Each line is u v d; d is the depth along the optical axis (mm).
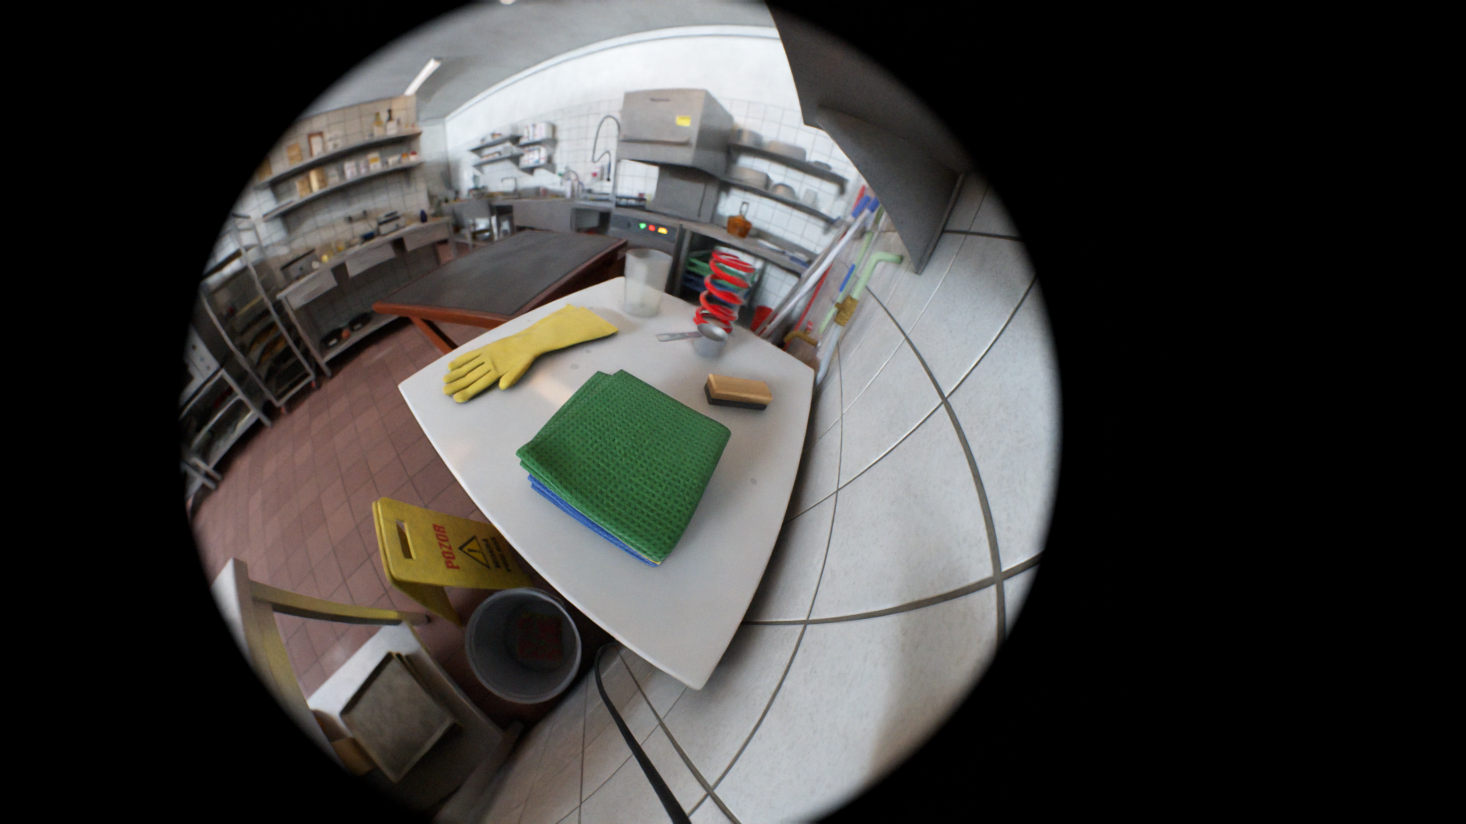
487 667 491
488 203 2561
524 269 903
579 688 551
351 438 1113
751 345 482
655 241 1739
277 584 464
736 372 412
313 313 1302
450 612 643
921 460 114
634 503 198
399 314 713
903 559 90
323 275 975
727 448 308
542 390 339
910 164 97
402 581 345
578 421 245
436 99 1534
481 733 361
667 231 1628
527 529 223
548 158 2303
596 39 871
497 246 1166
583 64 1186
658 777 55
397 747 217
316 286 967
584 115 1693
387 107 668
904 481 124
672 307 543
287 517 697
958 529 59
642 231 1741
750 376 411
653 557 179
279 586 465
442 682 439
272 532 602
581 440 232
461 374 331
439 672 458
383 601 665
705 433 249
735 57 694
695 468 222
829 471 261
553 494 232
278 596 164
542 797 123
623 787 99
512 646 691
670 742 132
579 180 2347
